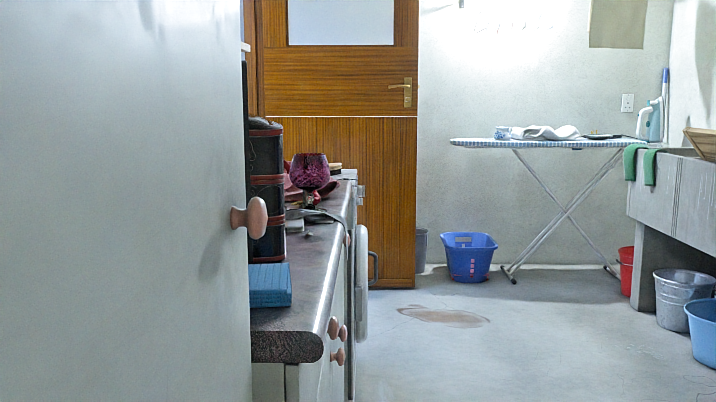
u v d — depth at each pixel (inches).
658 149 114.86
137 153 12.33
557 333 117.10
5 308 7.86
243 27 137.21
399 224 141.17
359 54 134.43
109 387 11.02
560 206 149.49
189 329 15.95
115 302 11.28
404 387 95.60
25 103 8.31
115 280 11.27
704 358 102.75
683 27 147.86
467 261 146.21
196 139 16.56
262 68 137.17
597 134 148.95
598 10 141.85
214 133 18.49
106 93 10.87
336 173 92.38
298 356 26.54
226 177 20.06
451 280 150.47
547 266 162.61
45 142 8.82
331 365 50.35
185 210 15.58
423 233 160.25
